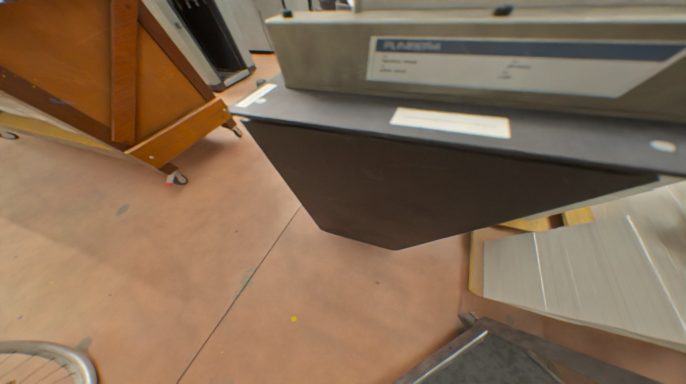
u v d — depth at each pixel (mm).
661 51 100
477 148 128
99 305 736
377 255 792
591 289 365
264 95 189
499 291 568
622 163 108
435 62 135
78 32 582
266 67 2227
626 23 95
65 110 612
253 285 747
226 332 658
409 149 164
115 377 602
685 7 99
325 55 154
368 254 796
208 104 1003
